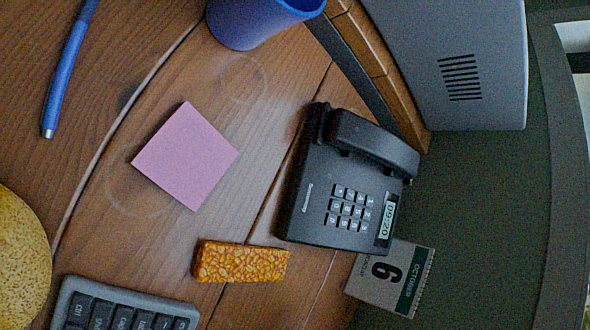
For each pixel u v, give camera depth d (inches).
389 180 14.04
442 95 14.90
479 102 13.56
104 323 5.81
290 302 12.64
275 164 11.23
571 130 12.23
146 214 7.55
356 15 11.70
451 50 11.41
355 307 17.80
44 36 4.65
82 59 5.61
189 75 8.15
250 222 10.54
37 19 4.37
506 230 13.85
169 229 8.14
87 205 6.18
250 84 9.96
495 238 14.21
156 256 7.82
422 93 15.75
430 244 17.68
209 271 8.72
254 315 11.00
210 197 9.19
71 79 5.48
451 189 18.54
